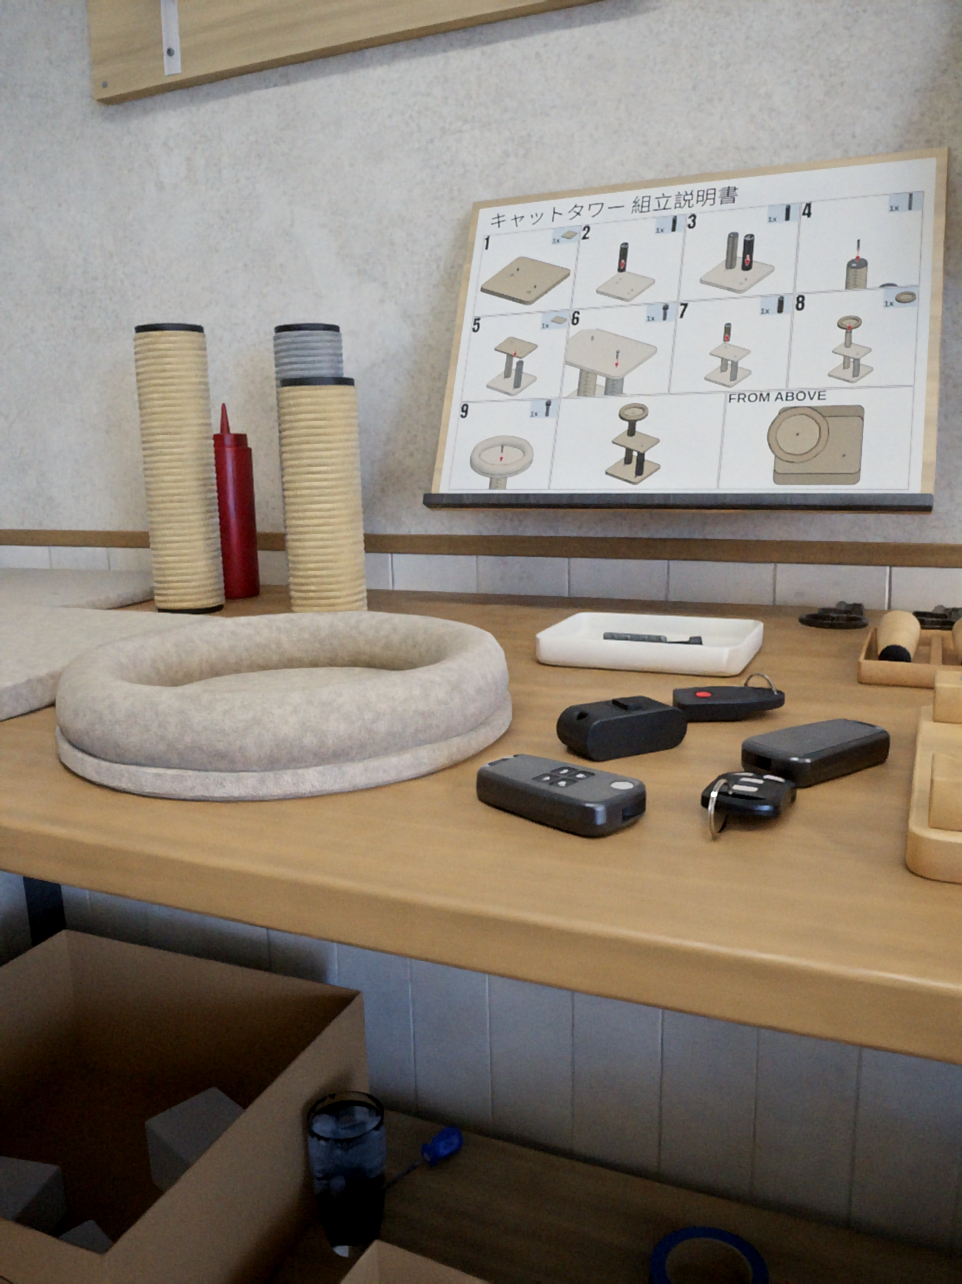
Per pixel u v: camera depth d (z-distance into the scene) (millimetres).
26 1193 1016
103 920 1454
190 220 1172
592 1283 970
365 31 1017
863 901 359
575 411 921
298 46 1050
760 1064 1082
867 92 868
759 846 410
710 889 373
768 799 424
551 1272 985
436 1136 1153
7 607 935
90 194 1223
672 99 934
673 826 434
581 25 954
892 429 809
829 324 845
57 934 1288
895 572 934
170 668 637
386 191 1067
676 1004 340
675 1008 341
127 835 439
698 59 918
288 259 1130
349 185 1083
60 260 1261
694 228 910
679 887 375
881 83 862
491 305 978
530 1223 1051
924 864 373
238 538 1093
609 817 421
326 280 1116
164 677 634
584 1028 1162
